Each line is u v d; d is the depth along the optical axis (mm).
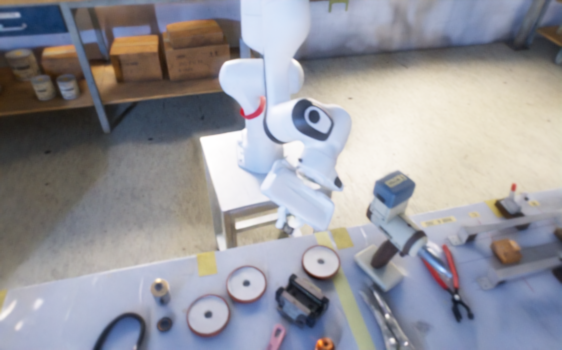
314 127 889
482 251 1085
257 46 1121
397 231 864
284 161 894
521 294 992
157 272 1007
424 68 3412
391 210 853
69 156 2448
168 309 935
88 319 911
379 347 884
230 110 2862
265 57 962
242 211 1305
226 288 969
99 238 2000
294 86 1202
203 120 2763
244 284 990
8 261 1886
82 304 937
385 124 2793
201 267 1022
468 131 2762
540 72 3421
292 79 1188
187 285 983
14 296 947
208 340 884
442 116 2887
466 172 2449
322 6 3173
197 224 2087
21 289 961
